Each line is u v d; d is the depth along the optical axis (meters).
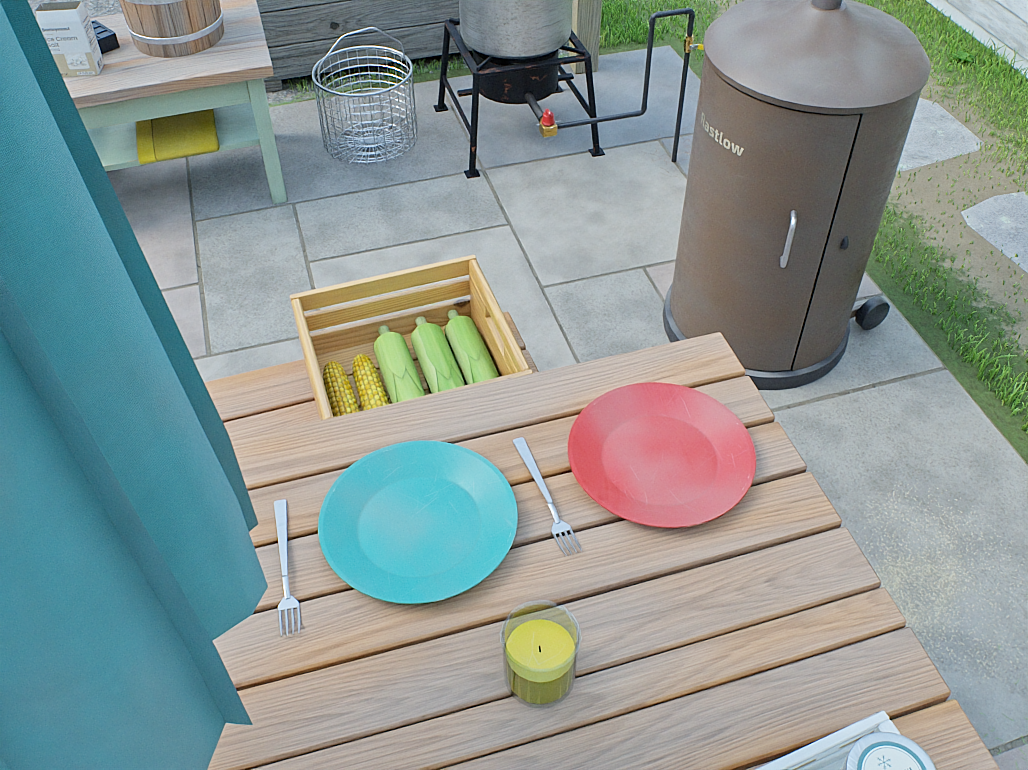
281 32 3.212
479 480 1.218
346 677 1.045
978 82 3.398
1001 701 1.800
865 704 1.021
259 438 1.281
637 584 1.129
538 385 1.347
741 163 1.982
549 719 1.012
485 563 1.128
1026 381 2.386
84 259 0.460
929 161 3.058
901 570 2.003
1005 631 1.903
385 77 3.407
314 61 3.319
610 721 1.011
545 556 1.153
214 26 2.607
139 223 2.832
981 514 2.103
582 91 3.347
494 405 1.321
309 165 3.037
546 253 2.730
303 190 2.943
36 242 0.435
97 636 0.476
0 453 0.400
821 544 1.164
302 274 2.669
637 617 1.096
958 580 1.987
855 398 2.344
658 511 1.187
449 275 1.778
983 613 1.932
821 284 2.147
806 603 1.107
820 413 2.311
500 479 1.209
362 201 2.902
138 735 0.525
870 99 1.816
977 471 2.186
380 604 1.108
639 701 1.026
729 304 2.231
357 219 2.840
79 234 0.455
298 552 1.157
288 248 2.749
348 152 2.982
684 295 2.355
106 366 0.494
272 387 1.766
